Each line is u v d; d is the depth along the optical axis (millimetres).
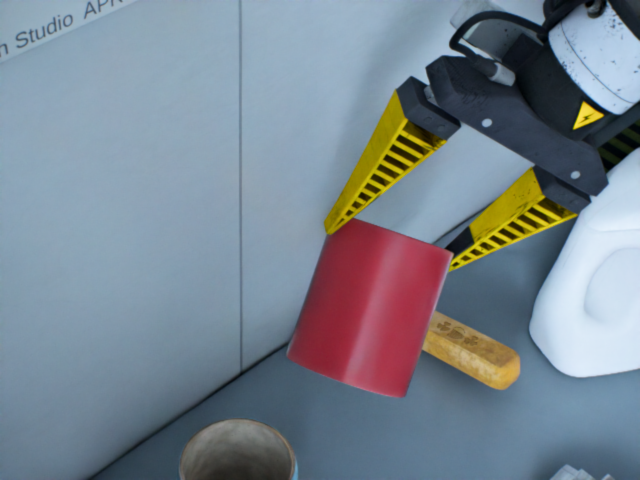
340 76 880
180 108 776
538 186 785
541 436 968
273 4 786
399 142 727
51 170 724
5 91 667
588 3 692
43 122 699
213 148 821
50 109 698
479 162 1101
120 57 715
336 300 773
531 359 1024
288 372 1003
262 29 791
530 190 789
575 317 971
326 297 778
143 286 848
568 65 699
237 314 953
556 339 988
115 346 863
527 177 795
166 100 763
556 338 987
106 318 838
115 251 807
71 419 872
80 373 851
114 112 736
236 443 854
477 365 969
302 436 959
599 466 950
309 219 952
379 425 969
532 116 718
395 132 720
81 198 756
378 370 770
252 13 776
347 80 888
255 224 904
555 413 985
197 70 768
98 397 881
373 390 771
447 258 787
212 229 870
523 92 720
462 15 758
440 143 731
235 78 798
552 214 796
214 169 834
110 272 815
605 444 965
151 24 718
